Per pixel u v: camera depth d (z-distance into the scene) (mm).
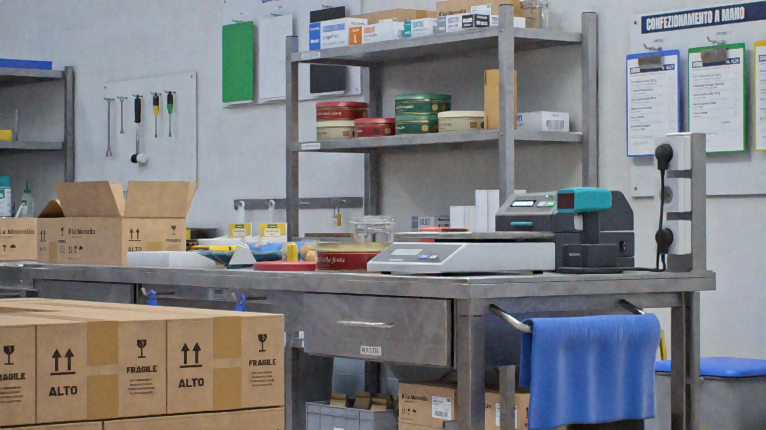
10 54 9242
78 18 8670
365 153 6770
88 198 4894
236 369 2641
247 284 4137
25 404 2438
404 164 6680
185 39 7898
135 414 2540
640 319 3697
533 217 3983
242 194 7537
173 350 2578
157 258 4614
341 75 6930
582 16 5871
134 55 8247
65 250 5257
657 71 5605
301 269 4096
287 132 6573
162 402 2566
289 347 6558
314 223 7130
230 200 7610
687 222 3909
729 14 5420
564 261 3853
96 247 4905
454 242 3768
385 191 6770
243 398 2649
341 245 3945
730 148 5371
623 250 4048
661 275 3847
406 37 6098
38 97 8996
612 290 3759
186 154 7862
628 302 3809
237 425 2642
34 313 2736
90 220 4930
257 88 7429
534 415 3526
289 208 6561
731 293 5430
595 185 5861
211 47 7731
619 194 4045
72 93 8686
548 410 3538
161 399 2565
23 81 9095
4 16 9297
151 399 2555
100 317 2612
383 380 6766
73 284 4821
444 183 6497
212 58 7724
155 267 4489
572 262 3829
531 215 3989
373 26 6216
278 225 5203
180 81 7903
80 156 8650
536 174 6112
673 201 3904
